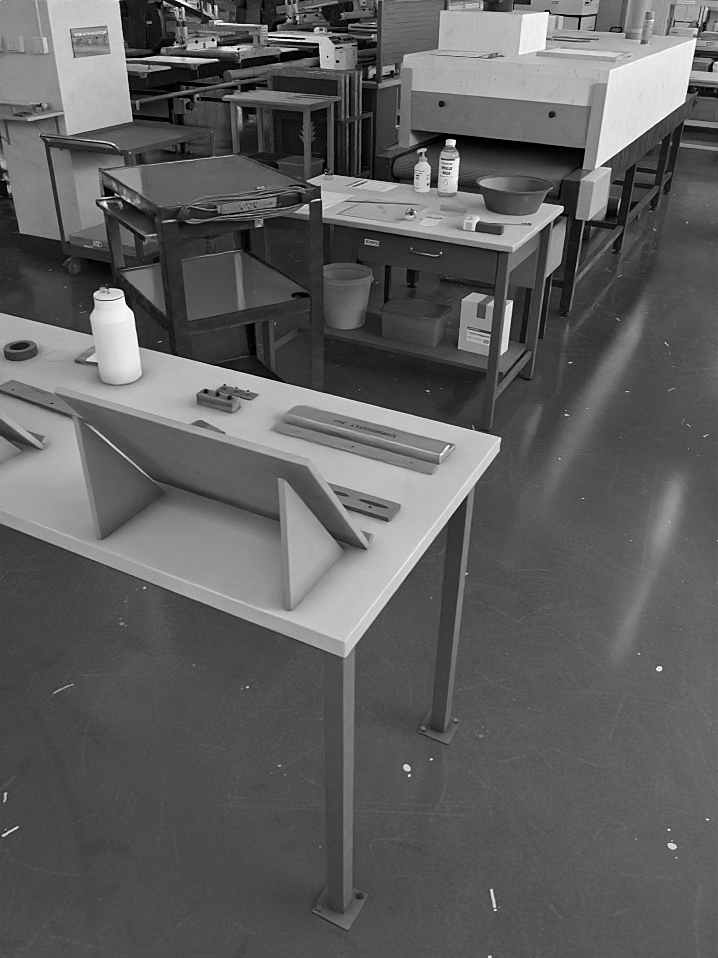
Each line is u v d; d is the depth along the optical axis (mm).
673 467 3268
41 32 4619
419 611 2525
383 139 7239
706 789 1985
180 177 2843
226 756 2053
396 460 1612
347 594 1281
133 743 2080
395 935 1675
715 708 2206
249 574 1318
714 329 4525
